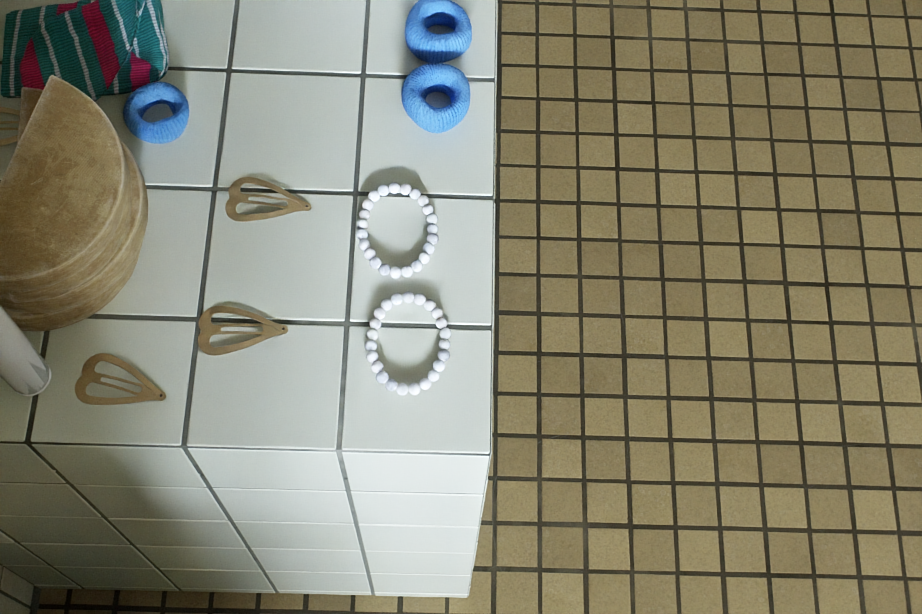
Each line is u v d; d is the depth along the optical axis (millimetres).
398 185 847
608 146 1481
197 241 830
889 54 1554
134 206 780
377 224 841
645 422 1337
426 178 858
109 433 772
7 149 853
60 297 757
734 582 1268
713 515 1297
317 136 868
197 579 1177
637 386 1353
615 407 1342
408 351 803
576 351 1368
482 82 893
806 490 1313
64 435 770
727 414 1344
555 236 1428
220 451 776
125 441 770
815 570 1278
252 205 843
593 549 1276
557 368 1359
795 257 1428
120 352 795
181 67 888
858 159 1487
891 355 1382
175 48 894
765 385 1360
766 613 1256
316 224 839
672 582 1265
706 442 1331
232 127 868
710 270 1417
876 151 1493
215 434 774
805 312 1399
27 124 727
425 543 1014
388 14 914
